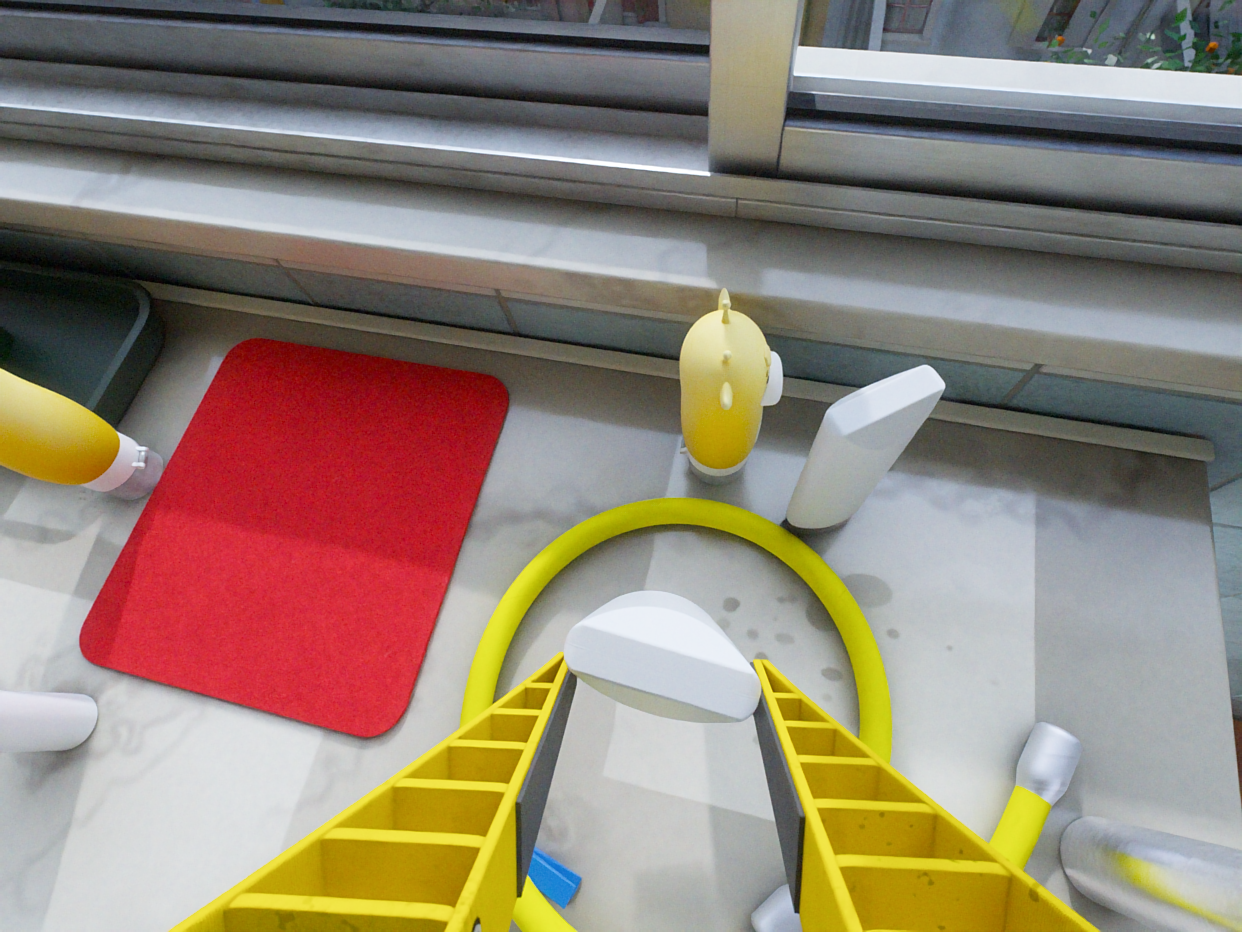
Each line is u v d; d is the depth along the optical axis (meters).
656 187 0.322
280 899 0.087
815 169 0.299
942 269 0.303
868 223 0.310
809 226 0.320
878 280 0.304
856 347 0.349
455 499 0.374
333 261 0.362
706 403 0.264
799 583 0.342
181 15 0.352
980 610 0.328
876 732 0.297
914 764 0.304
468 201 0.347
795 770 0.122
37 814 0.331
